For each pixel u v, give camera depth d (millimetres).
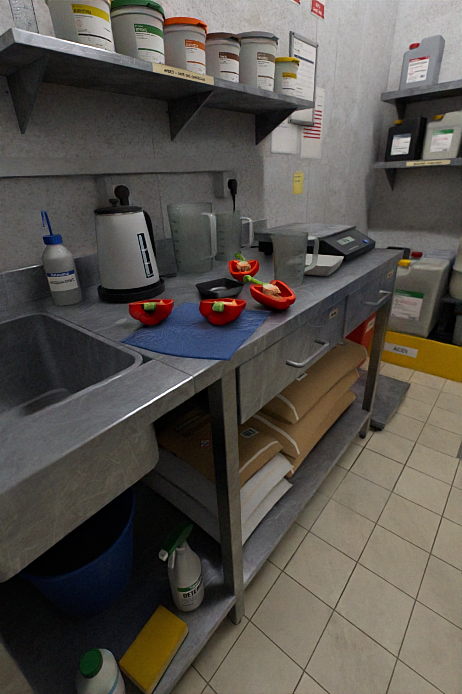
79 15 694
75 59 676
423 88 1970
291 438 1168
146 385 518
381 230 2655
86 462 421
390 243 2647
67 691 757
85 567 748
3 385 820
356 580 1093
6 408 839
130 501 930
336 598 1050
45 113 840
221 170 1310
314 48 1577
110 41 750
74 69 735
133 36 794
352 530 1246
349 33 1785
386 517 1286
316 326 857
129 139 1021
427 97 2095
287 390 1138
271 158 1555
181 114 1061
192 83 888
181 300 871
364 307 1111
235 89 982
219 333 676
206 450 1030
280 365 761
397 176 2457
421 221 2462
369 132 2271
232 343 632
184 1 1043
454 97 2112
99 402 484
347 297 978
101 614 889
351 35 1804
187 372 548
